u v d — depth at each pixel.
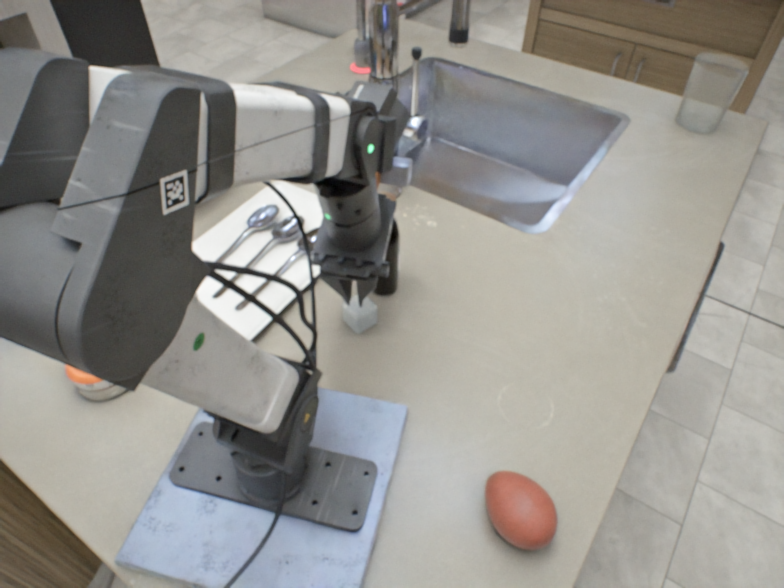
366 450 0.573
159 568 0.490
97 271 0.201
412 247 0.812
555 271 0.781
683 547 1.384
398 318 0.716
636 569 1.347
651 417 1.644
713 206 0.892
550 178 1.268
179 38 3.515
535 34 2.283
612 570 1.345
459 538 0.525
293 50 3.406
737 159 0.990
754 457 1.557
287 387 0.433
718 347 1.832
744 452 1.568
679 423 1.631
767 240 2.216
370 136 0.426
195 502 0.532
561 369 0.664
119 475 0.563
